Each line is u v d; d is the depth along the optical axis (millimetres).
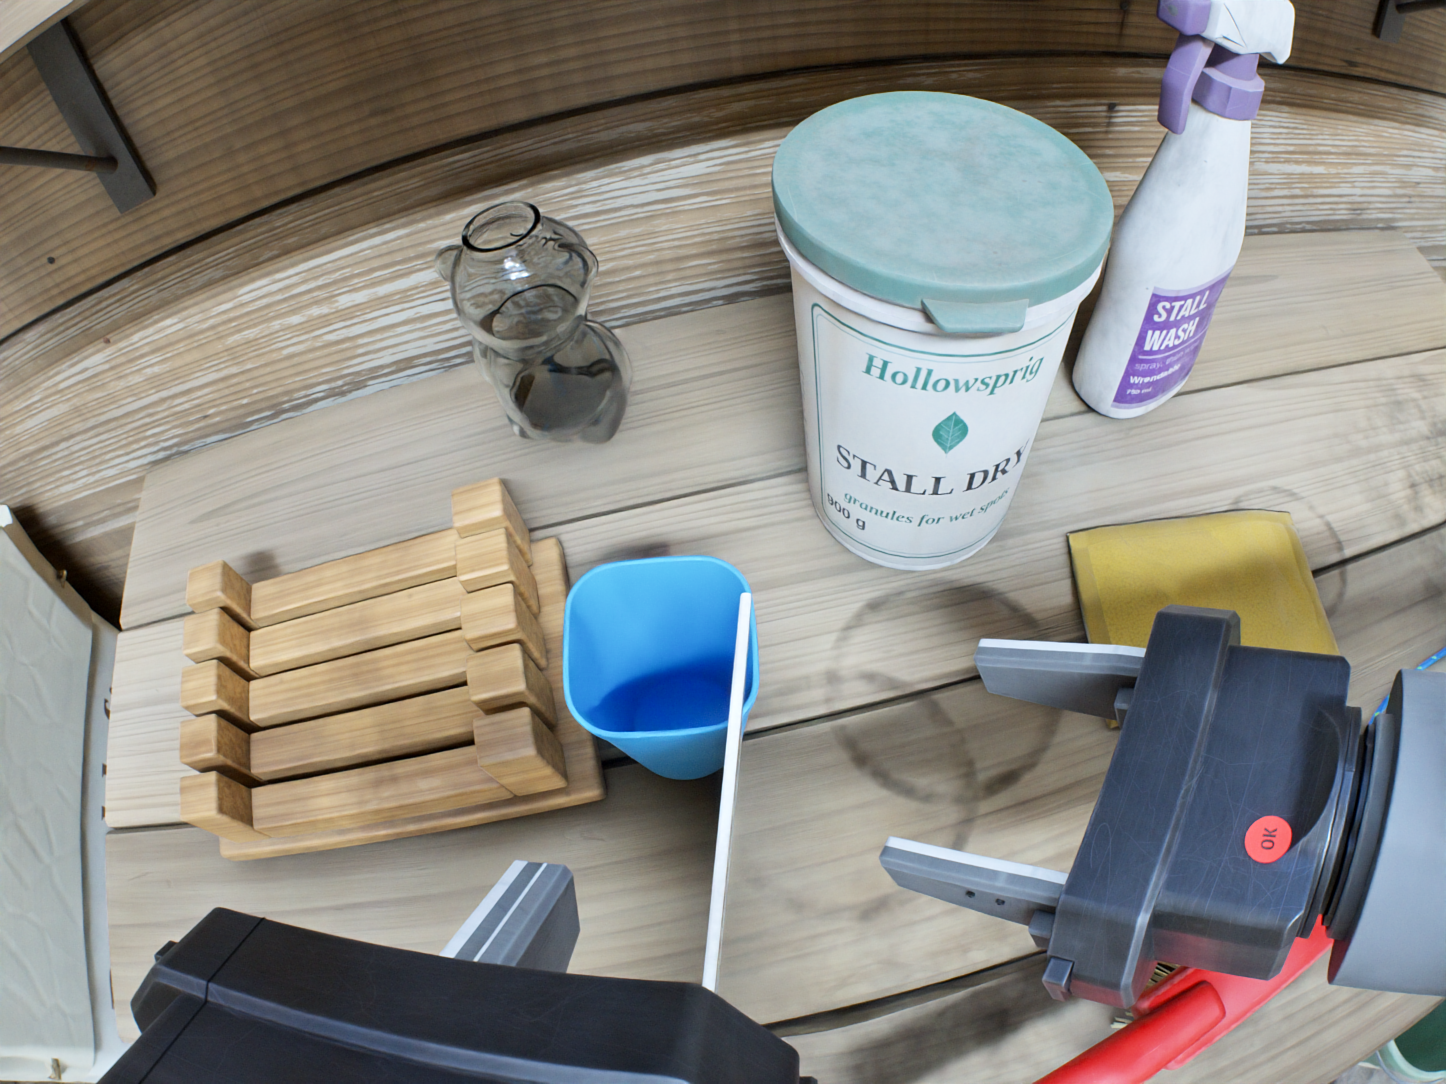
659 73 366
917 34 365
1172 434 425
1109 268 365
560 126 381
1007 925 314
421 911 339
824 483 376
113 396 441
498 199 410
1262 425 422
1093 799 336
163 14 257
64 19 231
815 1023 313
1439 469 394
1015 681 265
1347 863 151
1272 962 158
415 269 436
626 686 358
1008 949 309
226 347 441
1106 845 186
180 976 104
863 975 311
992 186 256
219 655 354
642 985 116
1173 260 328
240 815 322
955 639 381
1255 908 155
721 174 427
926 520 354
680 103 383
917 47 372
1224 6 215
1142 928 169
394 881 346
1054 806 337
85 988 386
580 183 414
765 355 475
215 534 455
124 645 423
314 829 340
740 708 218
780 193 258
